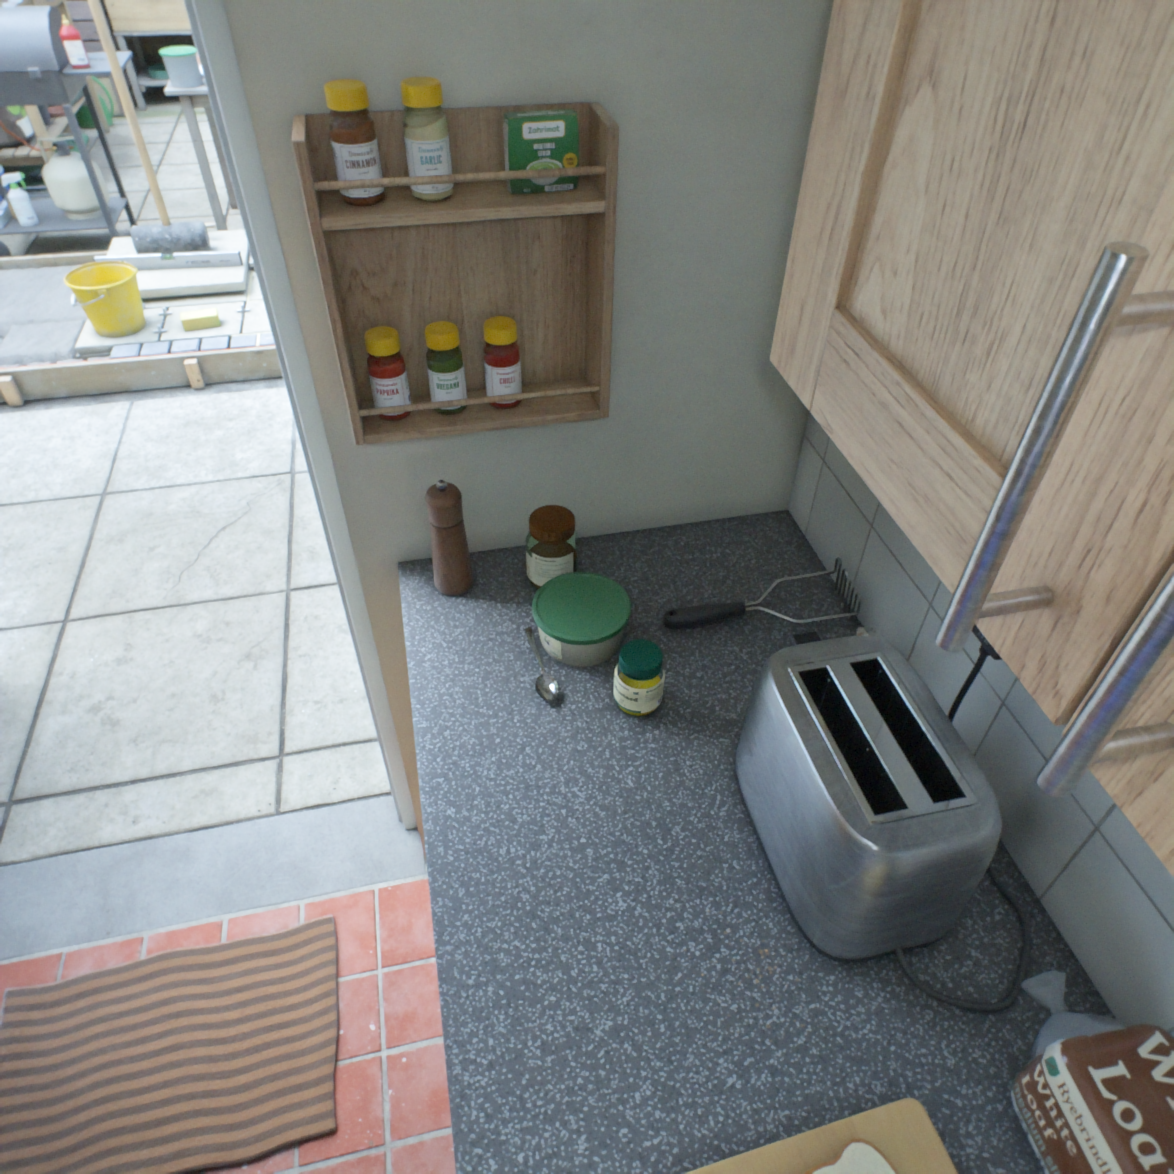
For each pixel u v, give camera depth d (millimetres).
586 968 820
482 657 1111
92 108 4106
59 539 2664
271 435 3106
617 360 1104
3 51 3600
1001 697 890
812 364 530
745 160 967
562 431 1159
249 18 779
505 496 1212
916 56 402
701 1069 758
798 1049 771
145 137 5618
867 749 789
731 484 1293
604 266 923
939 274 407
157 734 2127
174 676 2266
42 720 2155
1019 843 897
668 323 1084
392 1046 1610
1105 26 299
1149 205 291
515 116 838
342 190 845
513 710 1048
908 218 425
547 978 813
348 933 1766
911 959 832
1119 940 776
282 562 2601
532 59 852
